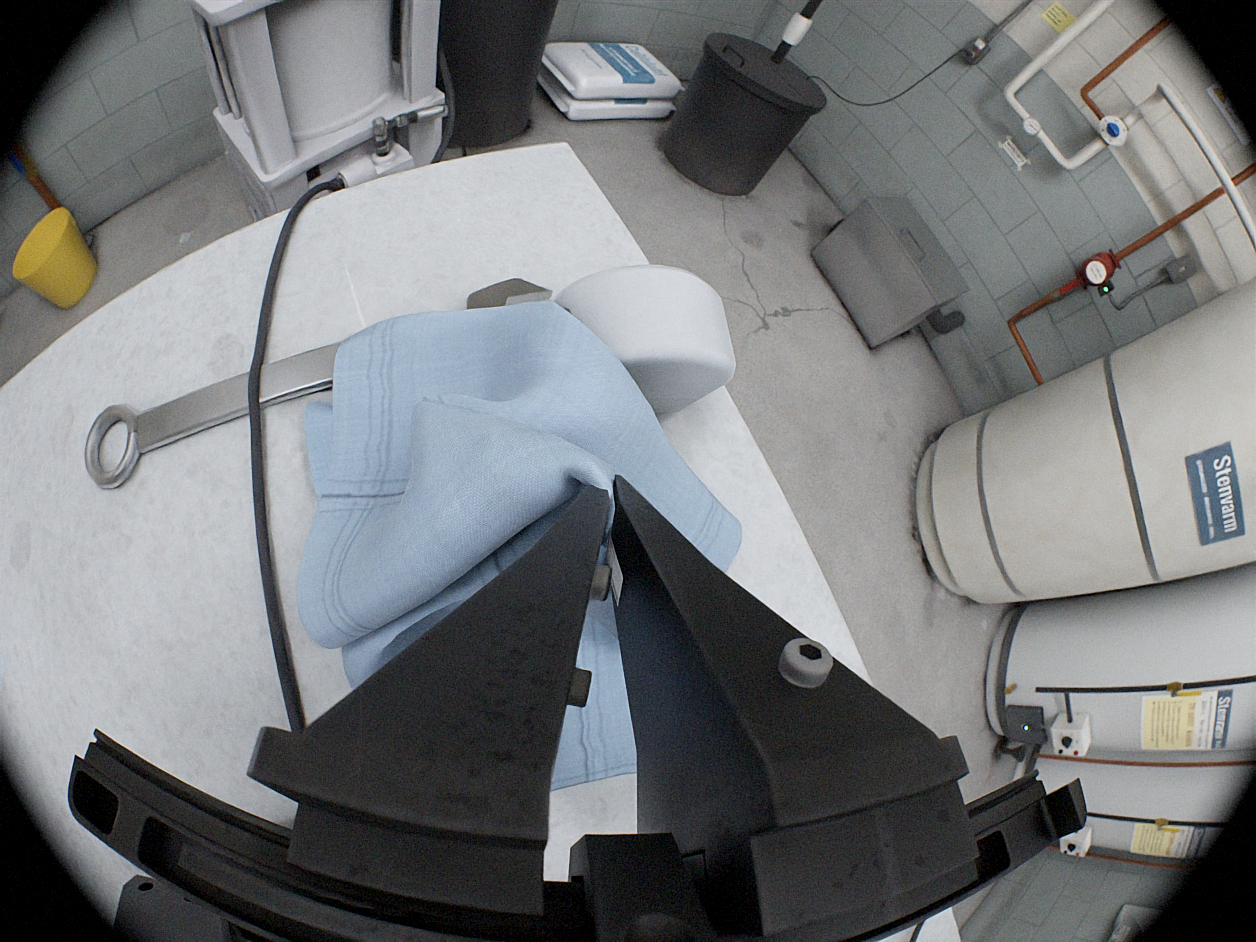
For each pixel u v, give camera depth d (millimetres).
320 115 563
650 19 1385
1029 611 1387
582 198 228
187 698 107
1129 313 910
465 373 150
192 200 911
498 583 55
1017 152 1025
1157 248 713
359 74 546
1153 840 503
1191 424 504
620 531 87
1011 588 1121
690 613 56
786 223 1661
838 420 1429
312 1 344
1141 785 695
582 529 74
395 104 671
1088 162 803
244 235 161
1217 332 427
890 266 1368
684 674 54
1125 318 932
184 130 771
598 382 126
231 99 498
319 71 477
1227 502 412
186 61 565
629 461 141
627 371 134
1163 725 598
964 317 1568
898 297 1398
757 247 1548
